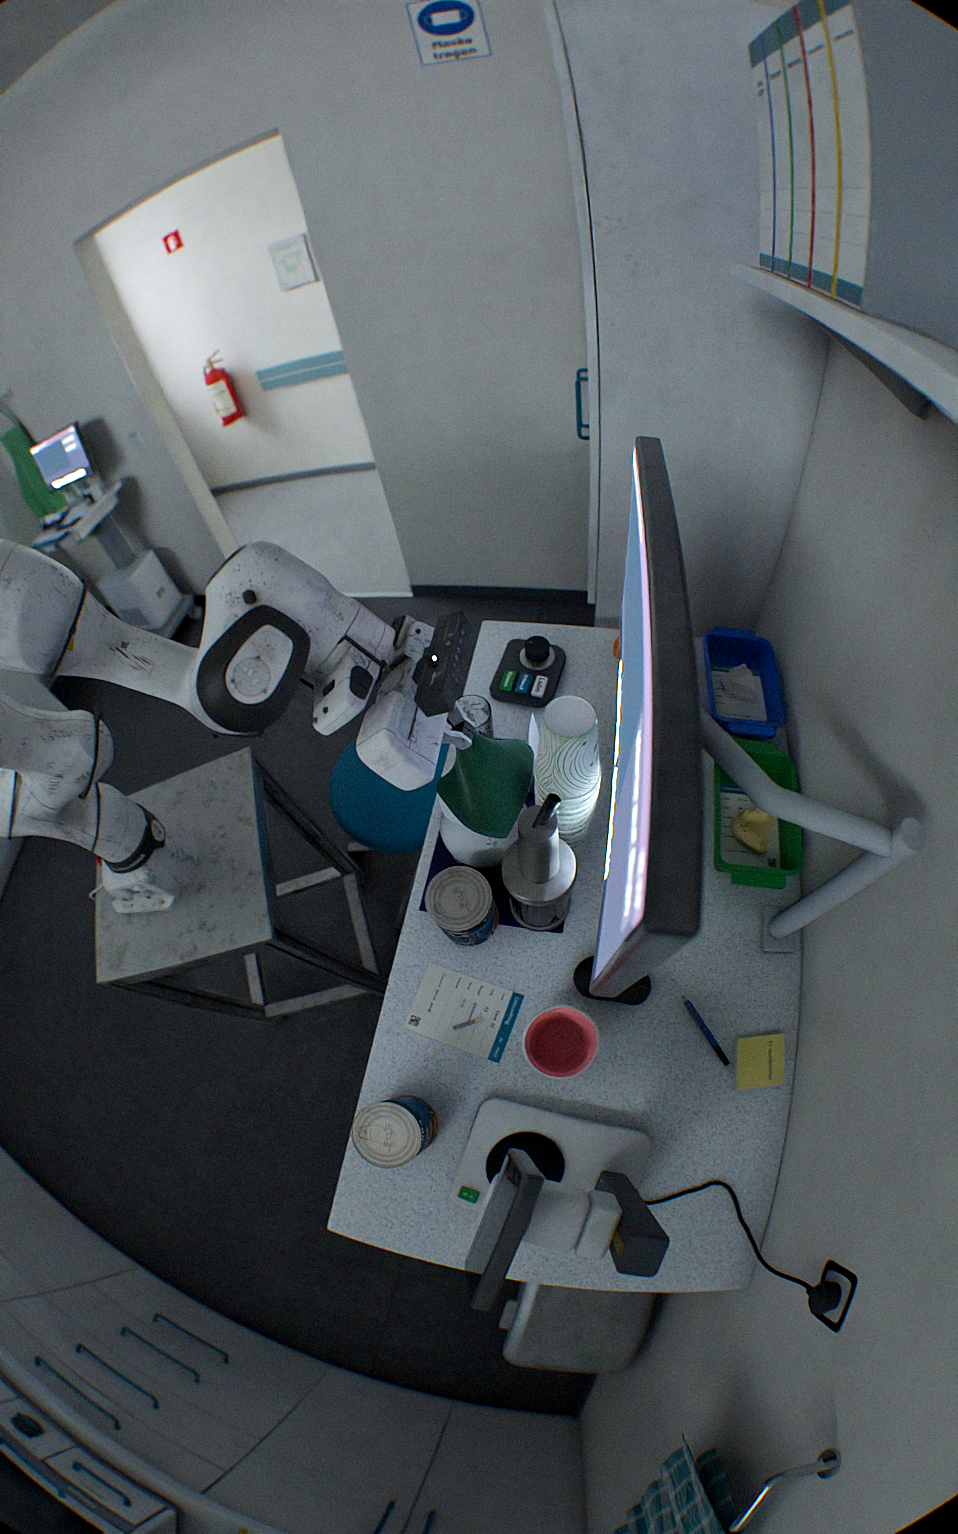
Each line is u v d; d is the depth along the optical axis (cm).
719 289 47.2
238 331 226.3
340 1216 52.7
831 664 64.1
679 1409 28.1
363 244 98.5
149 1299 72.5
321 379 256.7
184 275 186.9
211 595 41.1
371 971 125.3
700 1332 40.1
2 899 178.9
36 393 141.1
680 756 27.9
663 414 69.2
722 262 43.1
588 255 48.6
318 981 145.9
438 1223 51.2
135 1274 81.7
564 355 123.7
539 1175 30.4
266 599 41.9
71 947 161.8
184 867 82.6
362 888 160.3
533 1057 55.3
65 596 33.4
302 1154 117.2
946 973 29.8
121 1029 142.5
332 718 45.8
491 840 69.7
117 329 123.2
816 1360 16.5
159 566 220.4
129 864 72.5
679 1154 51.5
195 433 297.6
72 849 187.1
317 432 292.4
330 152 69.1
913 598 40.8
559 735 49.3
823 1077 46.1
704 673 91.3
